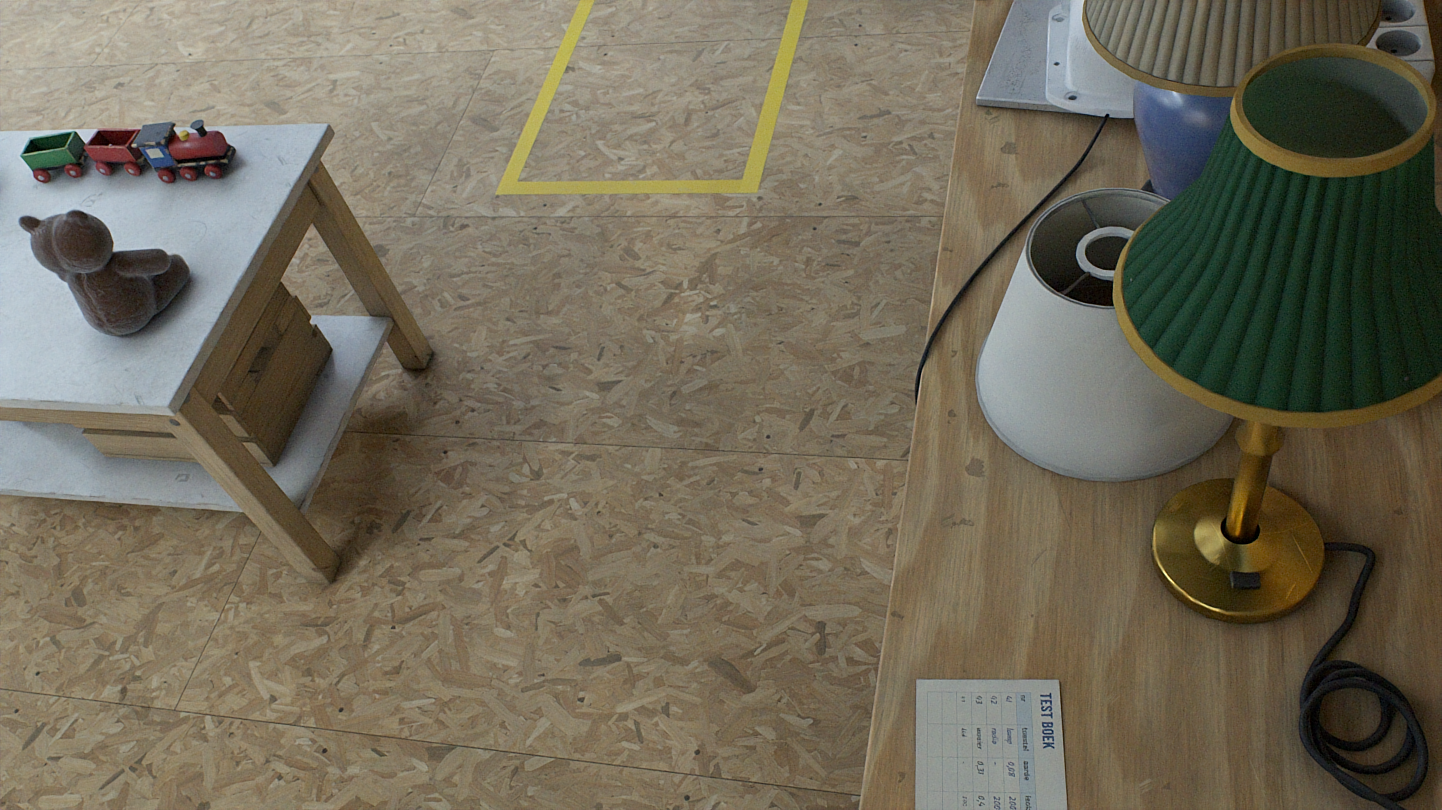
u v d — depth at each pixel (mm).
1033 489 1043
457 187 2844
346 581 2227
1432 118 615
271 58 3325
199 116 3223
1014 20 1404
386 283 2362
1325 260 645
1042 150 1286
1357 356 668
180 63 3398
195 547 2343
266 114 3170
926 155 2611
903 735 935
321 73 3235
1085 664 942
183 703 2136
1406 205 631
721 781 1868
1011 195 1255
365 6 3394
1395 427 1013
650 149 2795
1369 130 701
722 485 2197
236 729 2084
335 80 3203
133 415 1892
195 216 2029
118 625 2265
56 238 1730
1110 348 958
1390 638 909
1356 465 999
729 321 2432
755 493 2173
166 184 2099
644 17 3110
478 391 2446
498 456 2336
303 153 2078
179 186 2088
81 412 1916
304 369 2277
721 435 2265
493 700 2025
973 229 1237
